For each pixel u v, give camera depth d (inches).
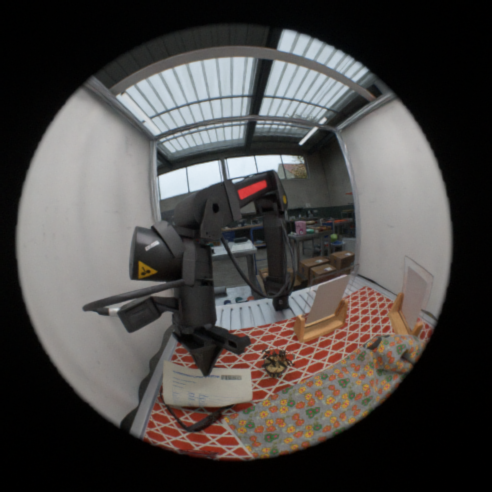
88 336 3.55
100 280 6.81
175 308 5.66
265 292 62.47
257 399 5.08
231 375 5.56
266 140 152.92
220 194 7.23
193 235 6.31
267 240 14.98
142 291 3.10
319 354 7.77
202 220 6.14
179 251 5.35
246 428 2.27
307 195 191.70
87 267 5.47
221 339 4.61
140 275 4.33
